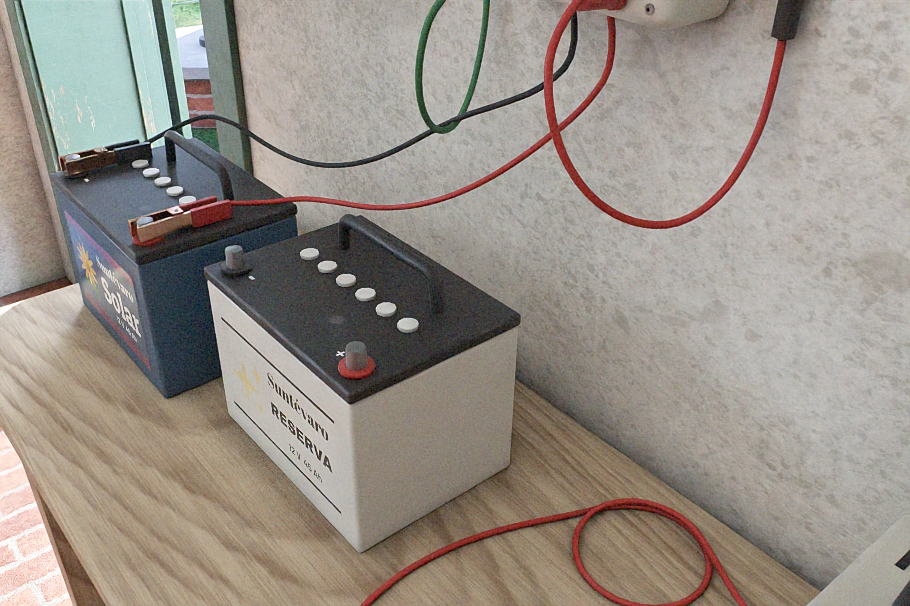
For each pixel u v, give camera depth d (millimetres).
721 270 704
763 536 766
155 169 981
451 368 715
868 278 607
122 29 2203
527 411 908
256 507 790
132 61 2248
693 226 711
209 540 757
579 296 849
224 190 910
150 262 839
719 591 716
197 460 841
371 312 744
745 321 702
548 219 847
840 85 576
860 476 666
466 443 774
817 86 589
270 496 802
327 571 729
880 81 555
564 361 901
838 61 572
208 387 937
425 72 921
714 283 714
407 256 748
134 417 894
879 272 599
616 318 819
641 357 810
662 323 775
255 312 743
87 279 1009
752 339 703
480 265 960
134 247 836
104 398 920
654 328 784
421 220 1022
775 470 730
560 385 920
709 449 781
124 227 871
